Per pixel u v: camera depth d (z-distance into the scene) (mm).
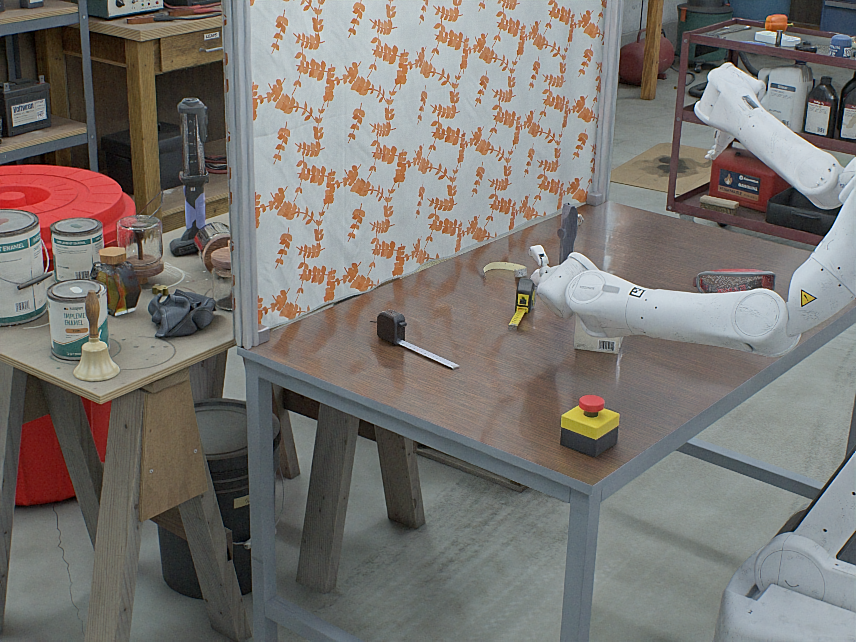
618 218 3286
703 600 3157
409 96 2751
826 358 4447
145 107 4778
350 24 2568
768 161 2629
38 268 2690
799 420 4027
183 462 2663
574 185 3352
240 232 2441
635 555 3329
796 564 2522
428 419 2281
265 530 2679
